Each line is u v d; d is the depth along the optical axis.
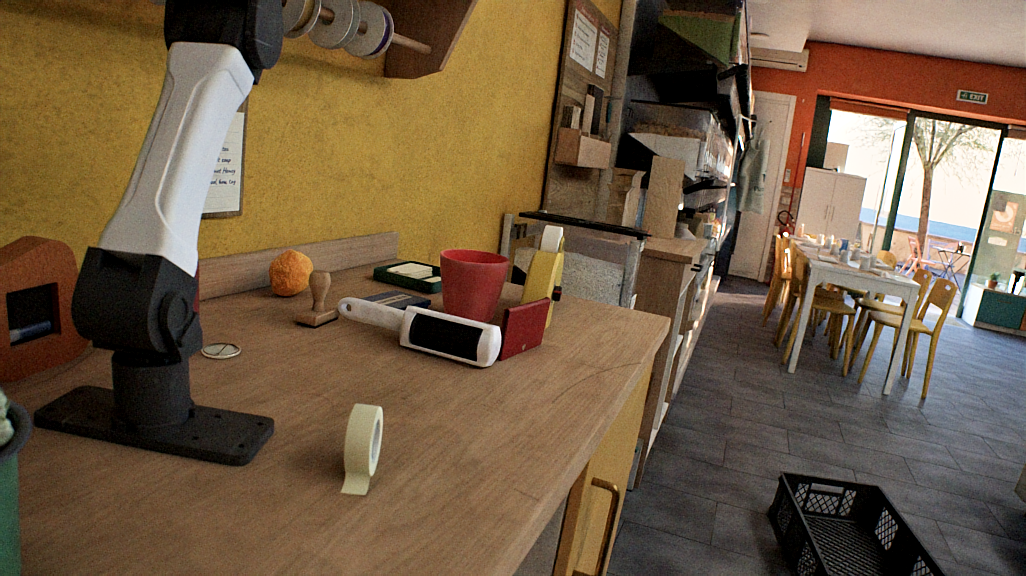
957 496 2.217
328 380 0.611
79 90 0.597
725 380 3.414
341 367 0.651
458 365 0.705
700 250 2.193
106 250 0.400
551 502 0.456
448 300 0.878
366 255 1.172
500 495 0.444
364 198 1.159
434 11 1.059
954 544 1.867
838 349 4.405
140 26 0.646
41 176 0.579
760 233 7.102
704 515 1.984
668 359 2.335
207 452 0.425
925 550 1.560
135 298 0.386
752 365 3.758
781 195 6.889
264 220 0.921
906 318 3.316
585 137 2.071
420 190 1.348
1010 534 1.948
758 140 3.450
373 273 1.065
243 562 0.328
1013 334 5.978
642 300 2.011
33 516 0.327
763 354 4.037
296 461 0.450
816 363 3.962
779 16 4.627
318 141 0.999
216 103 0.456
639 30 2.741
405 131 1.240
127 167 0.677
